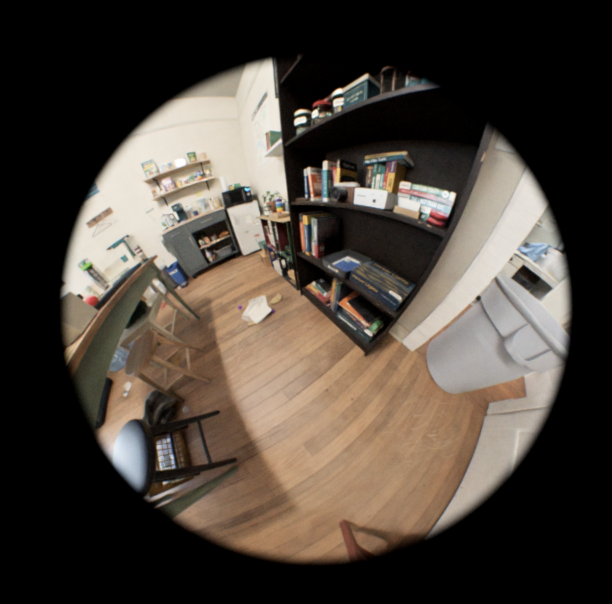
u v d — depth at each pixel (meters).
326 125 0.197
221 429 0.456
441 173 0.199
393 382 0.645
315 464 0.379
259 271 1.522
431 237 0.371
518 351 0.150
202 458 0.312
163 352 0.732
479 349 0.321
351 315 0.771
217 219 1.274
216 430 0.445
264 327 0.951
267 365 0.752
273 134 0.491
